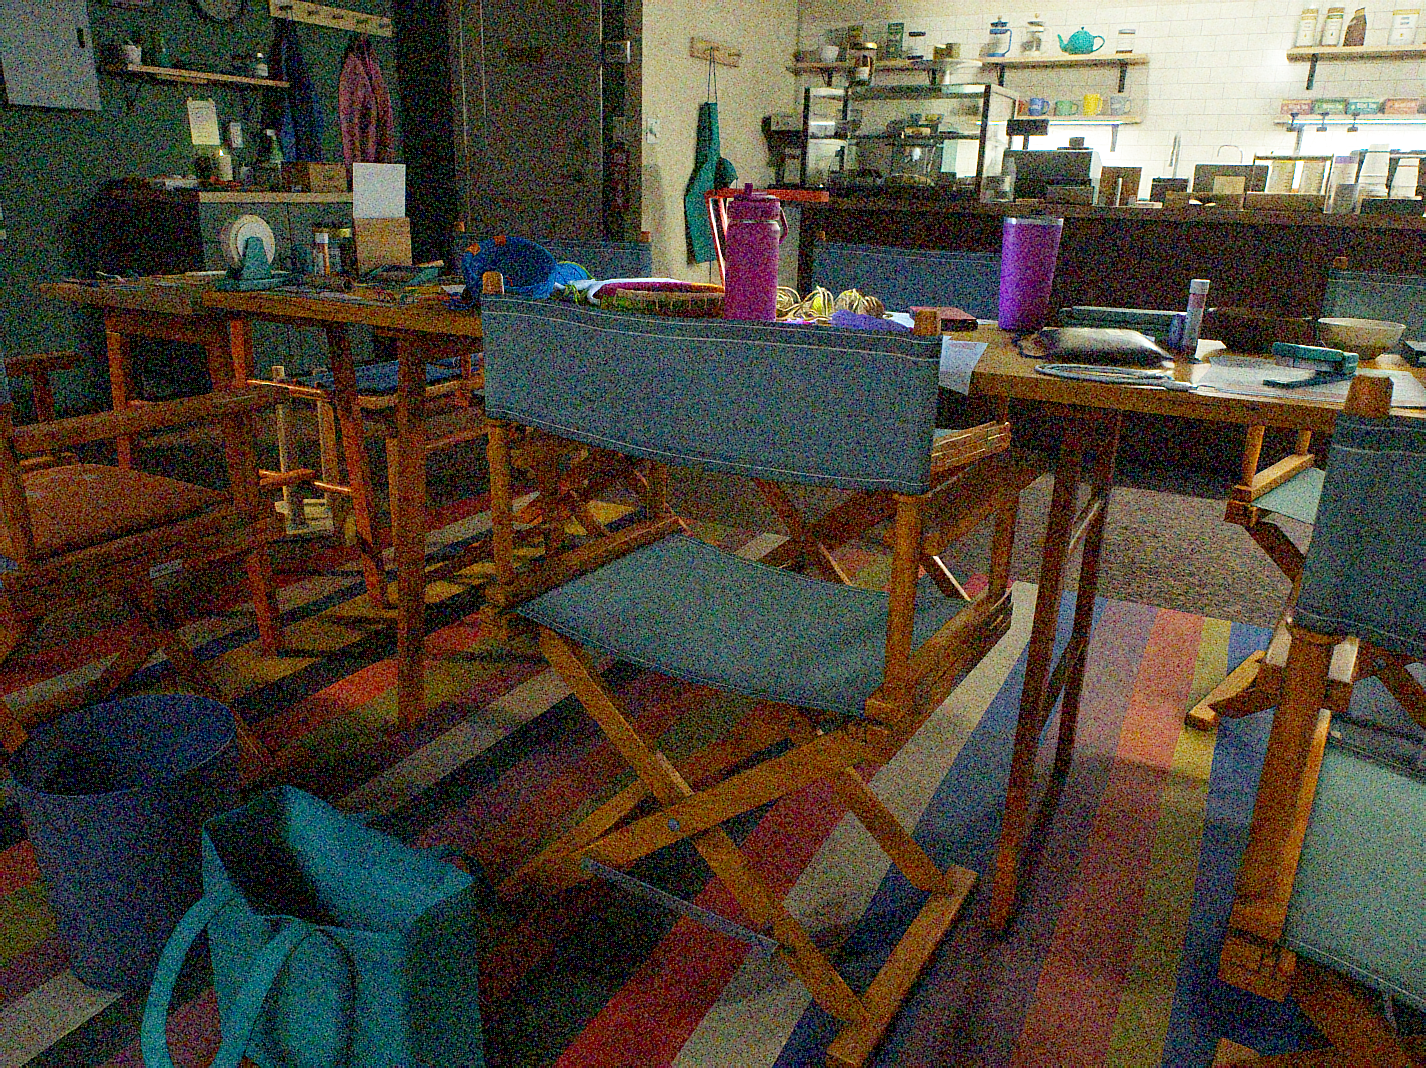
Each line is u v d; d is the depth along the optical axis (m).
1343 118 4.995
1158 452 3.948
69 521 1.485
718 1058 1.207
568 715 1.970
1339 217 3.386
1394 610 0.678
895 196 4.117
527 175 5.417
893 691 1.050
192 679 1.771
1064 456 1.267
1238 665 2.254
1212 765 1.855
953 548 2.943
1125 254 3.820
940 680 1.153
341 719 1.934
